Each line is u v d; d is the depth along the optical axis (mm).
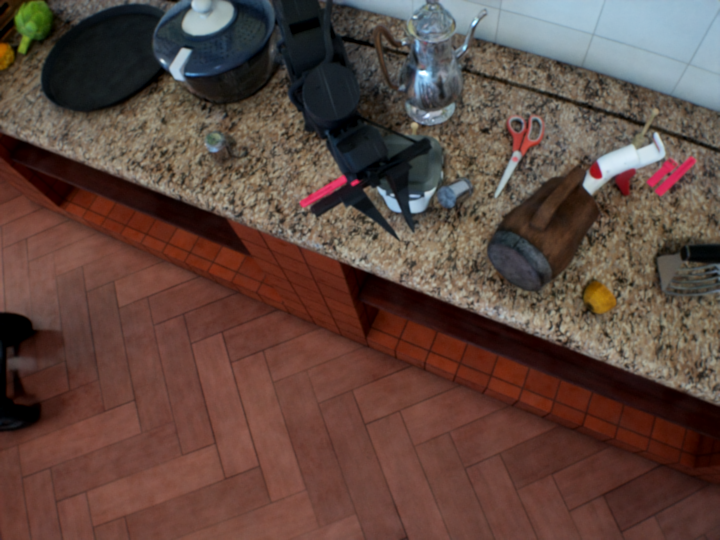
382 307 1366
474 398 1692
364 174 628
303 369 1776
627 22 925
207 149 991
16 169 1743
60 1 1319
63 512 1632
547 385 1573
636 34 938
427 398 1705
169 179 1028
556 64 1073
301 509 1593
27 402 1799
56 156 1672
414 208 924
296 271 1332
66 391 1806
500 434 1639
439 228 935
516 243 780
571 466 1580
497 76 1070
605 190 941
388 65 1104
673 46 922
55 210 2094
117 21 1244
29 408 1693
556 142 992
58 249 2055
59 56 1214
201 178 1022
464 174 977
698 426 1175
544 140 995
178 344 1847
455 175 978
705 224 898
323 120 549
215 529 1585
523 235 781
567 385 1567
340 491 1607
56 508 1638
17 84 1195
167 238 1891
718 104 985
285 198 986
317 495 1607
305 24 603
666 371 802
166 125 1087
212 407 1746
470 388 1699
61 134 1108
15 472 1696
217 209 1002
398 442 1655
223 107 1093
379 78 1091
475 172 977
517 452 1612
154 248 1878
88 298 1951
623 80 1044
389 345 1664
